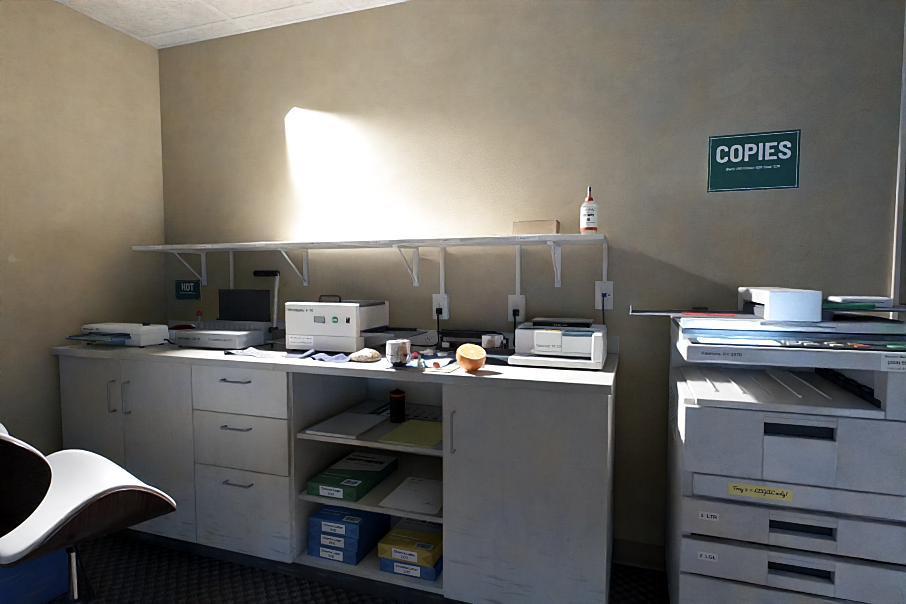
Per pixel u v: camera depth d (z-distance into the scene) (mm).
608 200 2111
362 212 2487
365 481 1994
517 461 1659
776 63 1891
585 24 2102
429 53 2330
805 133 1873
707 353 1403
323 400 2154
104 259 2582
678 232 2031
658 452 2102
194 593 1967
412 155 2385
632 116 2063
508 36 2208
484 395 1684
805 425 1355
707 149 1981
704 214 1997
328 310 2122
